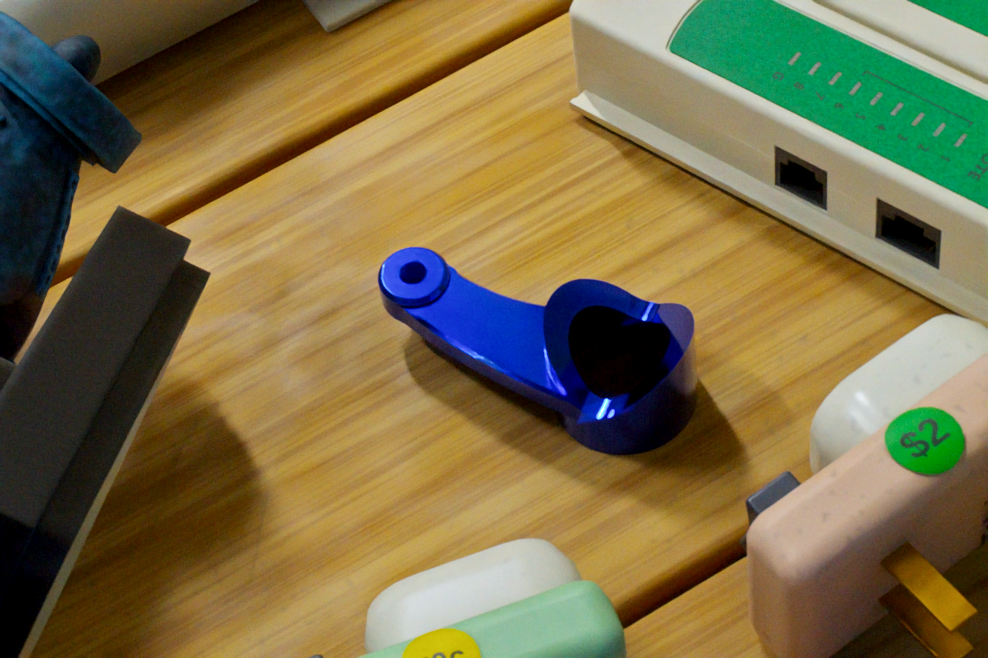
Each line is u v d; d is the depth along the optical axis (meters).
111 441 0.144
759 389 0.496
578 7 0.526
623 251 0.520
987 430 0.444
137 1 0.551
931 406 0.448
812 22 0.516
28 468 0.136
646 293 0.513
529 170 0.536
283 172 0.544
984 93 0.499
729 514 0.480
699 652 0.464
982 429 0.444
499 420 0.499
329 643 0.475
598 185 0.531
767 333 0.504
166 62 0.567
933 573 0.440
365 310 0.519
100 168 0.551
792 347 0.501
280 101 0.556
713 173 0.524
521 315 0.497
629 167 0.533
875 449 0.444
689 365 0.481
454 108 0.549
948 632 0.434
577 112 0.544
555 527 0.483
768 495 0.451
